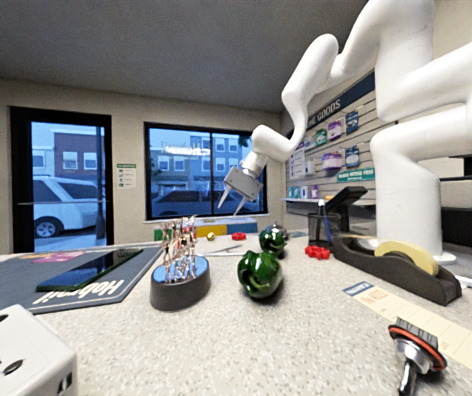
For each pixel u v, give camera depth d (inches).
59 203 61.35
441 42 28.01
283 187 84.91
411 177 11.30
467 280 8.54
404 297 7.85
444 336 5.69
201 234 63.05
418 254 8.33
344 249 11.70
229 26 41.49
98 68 54.08
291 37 44.77
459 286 7.67
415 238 11.21
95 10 37.30
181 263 8.85
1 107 57.40
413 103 11.29
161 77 58.80
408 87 11.15
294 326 6.28
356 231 21.16
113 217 67.18
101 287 9.11
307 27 42.16
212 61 52.25
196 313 7.08
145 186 70.62
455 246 14.76
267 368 4.79
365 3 37.07
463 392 4.12
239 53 49.50
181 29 41.98
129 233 67.65
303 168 66.41
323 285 9.01
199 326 6.38
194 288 7.69
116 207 66.47
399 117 12.57
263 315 6.88
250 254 8.65
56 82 60.19
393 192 12.12
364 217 41.89
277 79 61.12
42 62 51.22
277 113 86.04
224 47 47.37
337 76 16.59
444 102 10.55
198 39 44.77
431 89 10.35
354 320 6.51
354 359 4.99
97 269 10.69
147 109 69.67
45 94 60.64
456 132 9.55
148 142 71.49
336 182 50.50
